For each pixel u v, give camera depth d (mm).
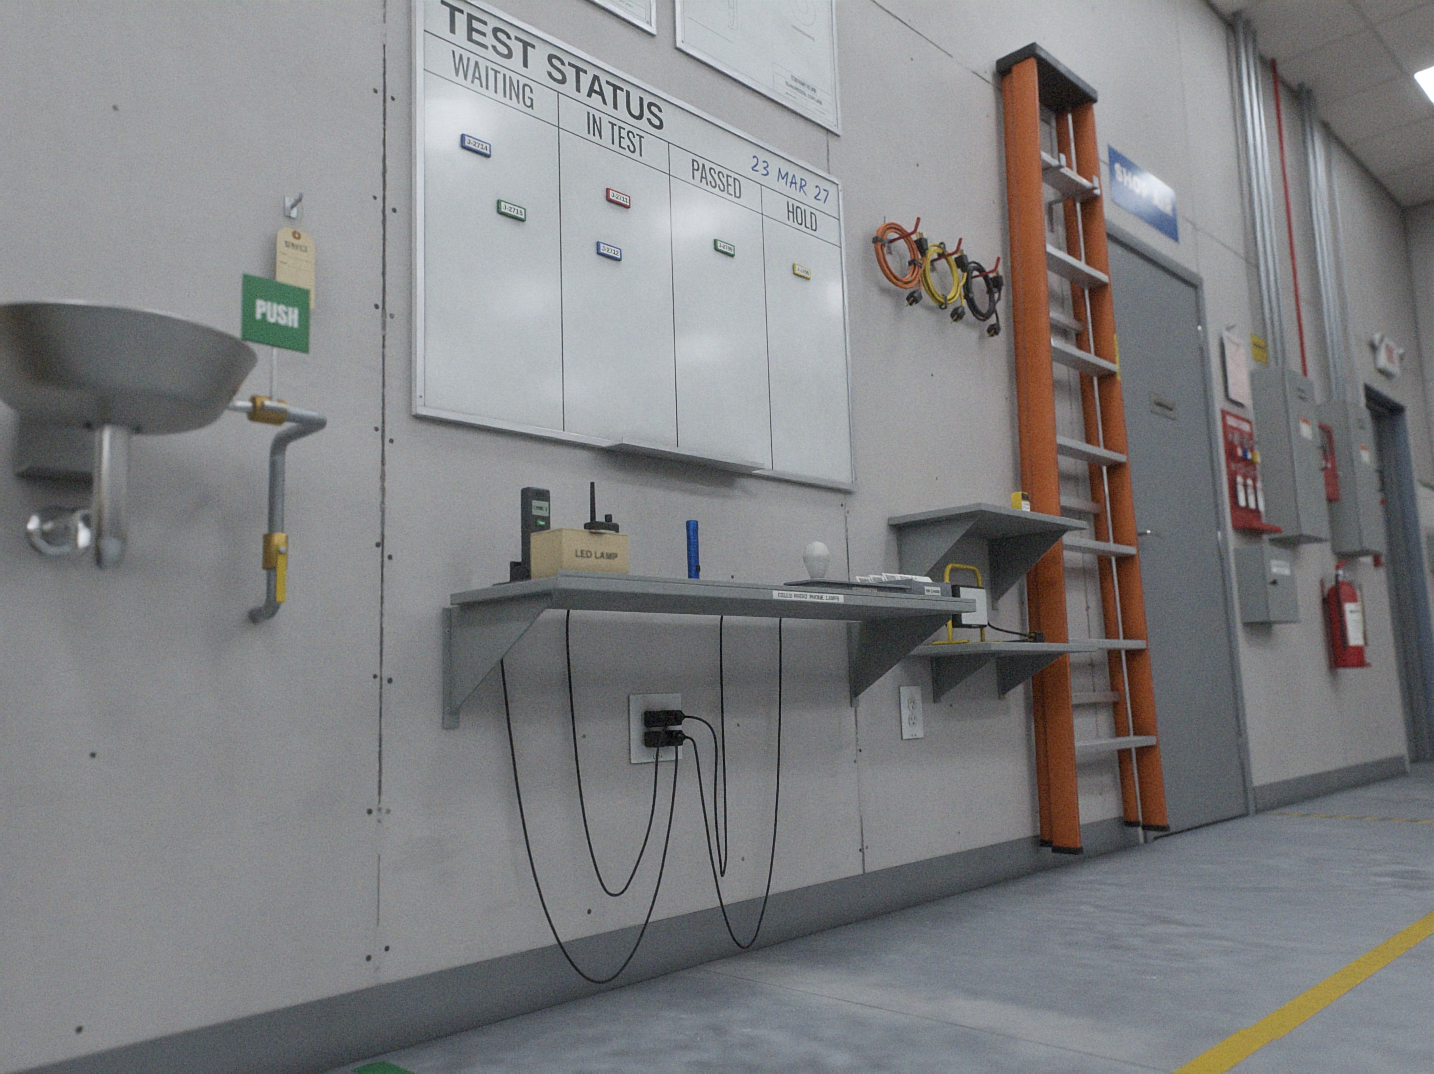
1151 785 3426
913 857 2688
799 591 1996
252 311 1427
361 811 1698
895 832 2650
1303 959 2060
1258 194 4984
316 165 1776
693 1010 1841
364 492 1765
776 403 2506
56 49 1523
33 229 1475
